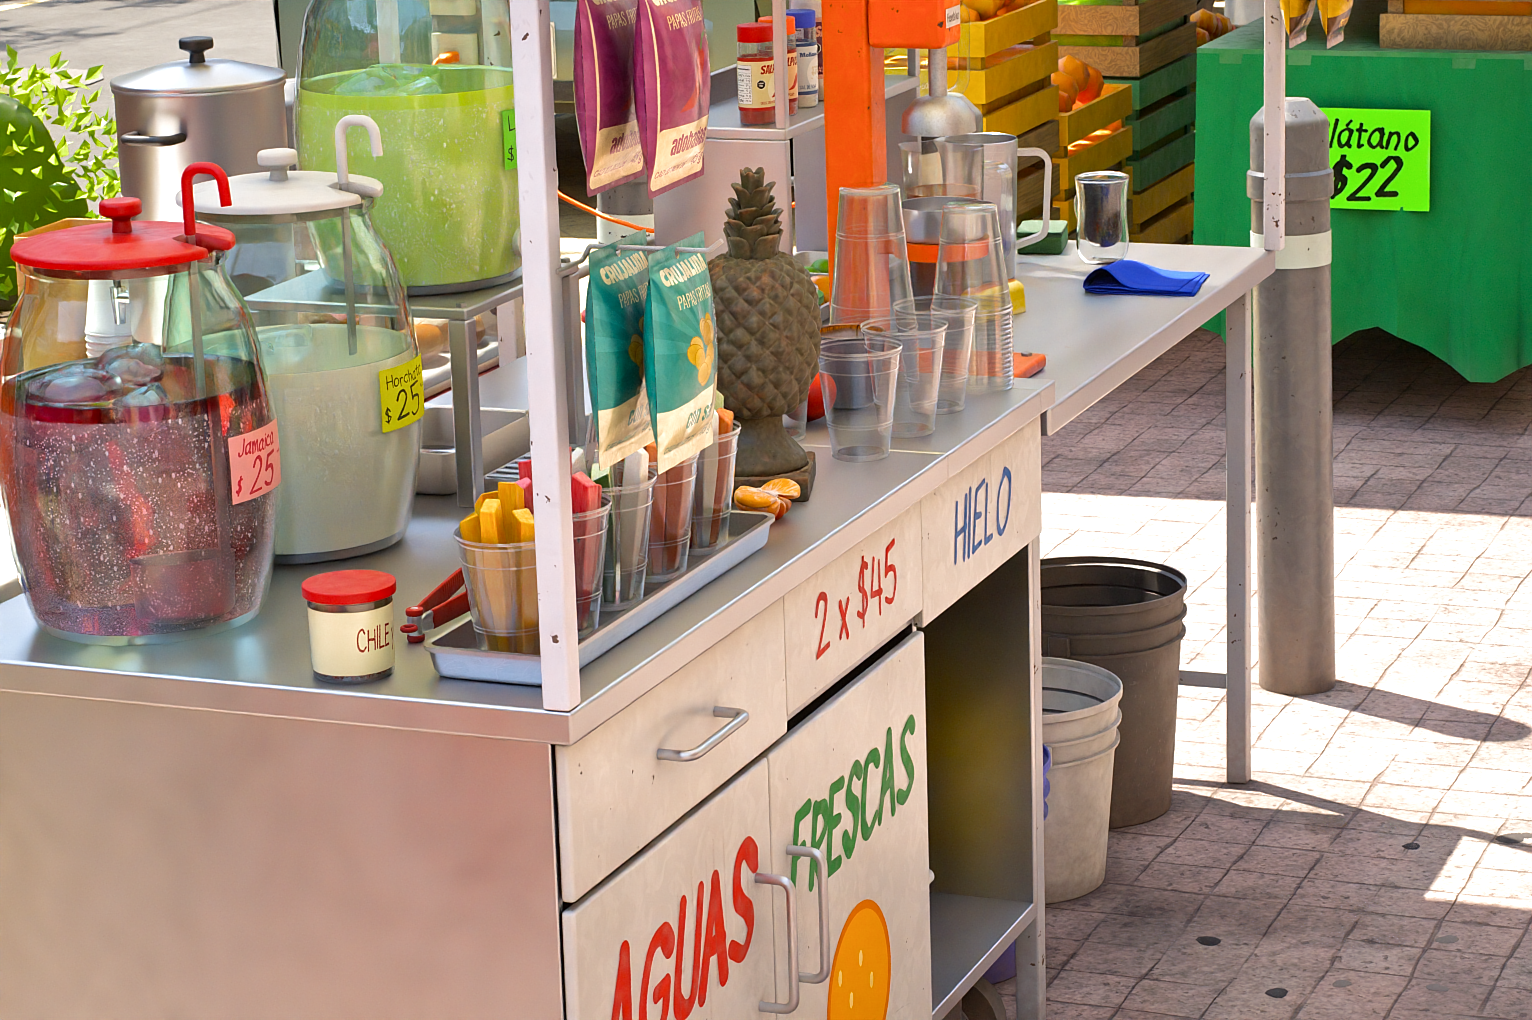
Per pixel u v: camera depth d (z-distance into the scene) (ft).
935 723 14.494
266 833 10.667
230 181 11.776
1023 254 17.278
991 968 15.353
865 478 12.630
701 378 9.970
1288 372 18.758
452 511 12.363
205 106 13.973
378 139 11.591
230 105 14.006
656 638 10.831
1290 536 18.941
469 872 10.444
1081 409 14.551
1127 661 16.976
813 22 15.796
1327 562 19.029
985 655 14.346
